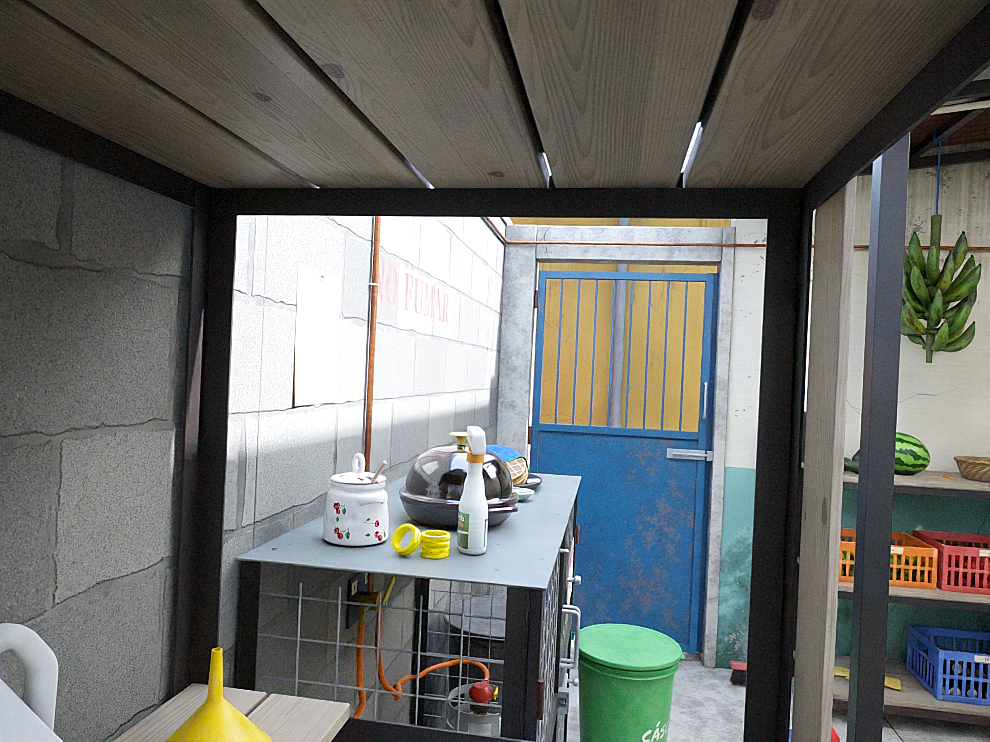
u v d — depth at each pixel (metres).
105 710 0.872
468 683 2.362
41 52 0.585
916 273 3.000
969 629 3.380
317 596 1.505
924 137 3.228
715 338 3.661
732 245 3.539
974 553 2.988
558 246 3.732
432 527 1.432
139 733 0.879
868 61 0.534
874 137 0.637
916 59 0.527
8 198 0.701
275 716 0.936
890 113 0.601
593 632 2.596
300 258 1.352
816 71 0.555
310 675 1.487
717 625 3.582
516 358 3.747
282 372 1.299
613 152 0.779
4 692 0.525
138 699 0.934
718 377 3.568
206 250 1.017
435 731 0.963
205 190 1.008
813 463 0.804
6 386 0.709
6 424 0.711
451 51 0.549
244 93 0.655
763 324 0.892
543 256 3.745
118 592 0.886
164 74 0.619
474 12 0.487
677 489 3.666
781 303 0.888
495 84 0.608
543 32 0.512
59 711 0.798
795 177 0.842
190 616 1.018
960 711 2.939
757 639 0.891
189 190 0.970
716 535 3.565
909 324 3.056
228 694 0.992
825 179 0.784
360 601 1.717
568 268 5.218
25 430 0.734
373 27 0.516
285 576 1.349
